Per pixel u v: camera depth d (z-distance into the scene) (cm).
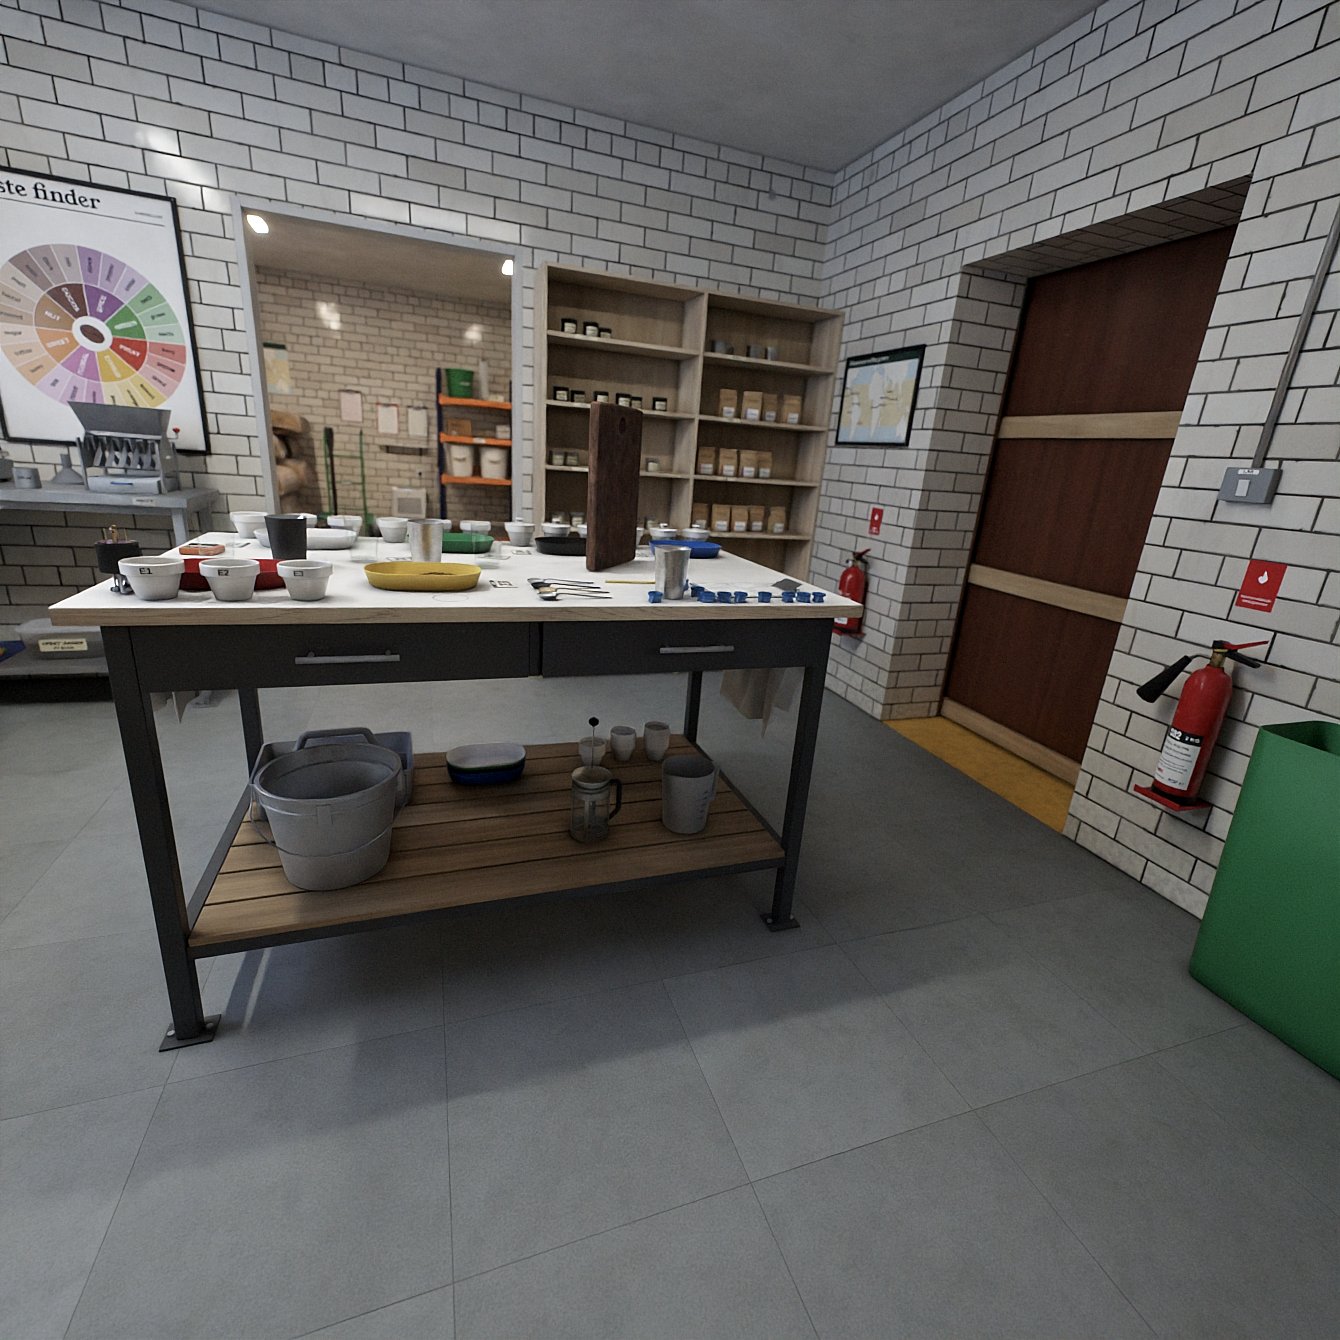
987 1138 132.9
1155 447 253.4
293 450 720.9
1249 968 168.0
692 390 354.1
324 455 748.3
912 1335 102.2
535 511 357.2
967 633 343.4
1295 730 169.9
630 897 194.9
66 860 193.2
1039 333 298.3
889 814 253.4
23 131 262.4
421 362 774.1
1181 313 243.7
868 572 351.1
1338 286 170.8
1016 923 197.2
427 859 164.9
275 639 121.2
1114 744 228.9
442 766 212.2
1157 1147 134.2
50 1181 114.0
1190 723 194.1
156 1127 123.4
